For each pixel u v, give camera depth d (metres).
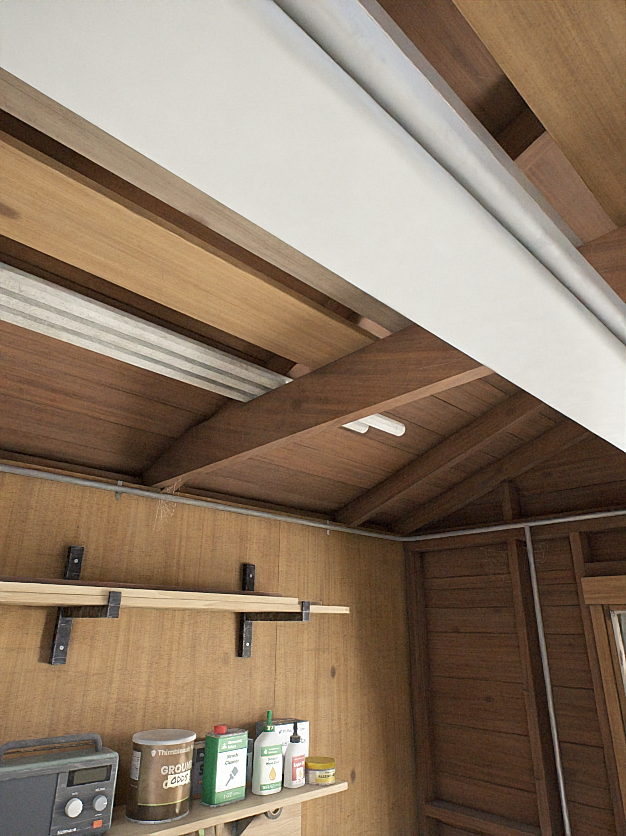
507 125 1.034
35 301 1.003
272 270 1.202
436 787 2.180
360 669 2.109
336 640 2.061
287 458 1.886
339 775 1.906
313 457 1.919
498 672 2.116
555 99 0.590
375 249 0.334
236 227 0.785
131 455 1.672
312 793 1.506
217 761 1.401
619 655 1.750
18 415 1.414
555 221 0.781
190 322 1.276
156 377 1.407
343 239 0.325
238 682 1.726
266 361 1.448
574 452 2.118
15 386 1.326
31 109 0.608
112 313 1.040
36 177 0.701
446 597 2.367
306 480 2.050
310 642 1.971
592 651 1.814
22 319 1.042
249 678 1.757
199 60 0.223
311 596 2.032
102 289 1.148
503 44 0.535
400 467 2.127
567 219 1.262
